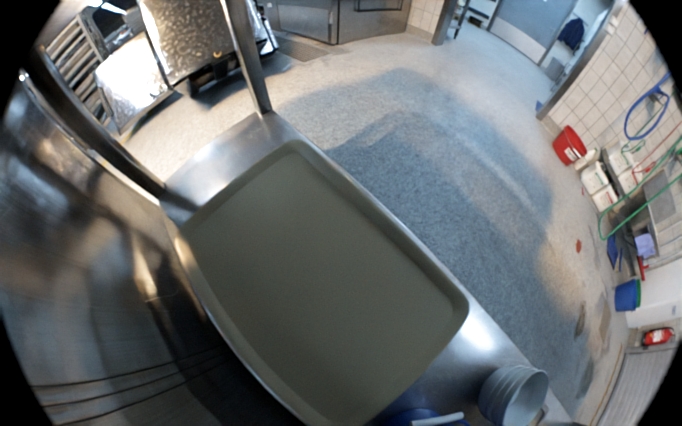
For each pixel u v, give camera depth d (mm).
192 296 352
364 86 917
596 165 662
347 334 301
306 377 268
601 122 507
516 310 534
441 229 642
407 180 706
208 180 407
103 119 679
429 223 648
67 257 78
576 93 590
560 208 720
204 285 309
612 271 569
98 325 88
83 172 148
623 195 460
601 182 652
